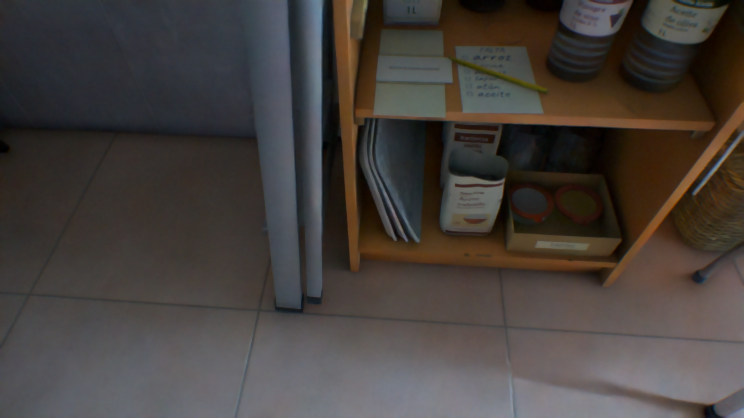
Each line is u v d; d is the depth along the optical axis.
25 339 0.917
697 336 0.896
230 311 0.944
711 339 0.892
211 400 0.843
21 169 1.182
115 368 0.880
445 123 1.032
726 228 0.941
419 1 0.751
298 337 0.909
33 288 0.982
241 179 1.148
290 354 0.890
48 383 0.866
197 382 0.862
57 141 1.238
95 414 0.832
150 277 0.993
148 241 1.047
